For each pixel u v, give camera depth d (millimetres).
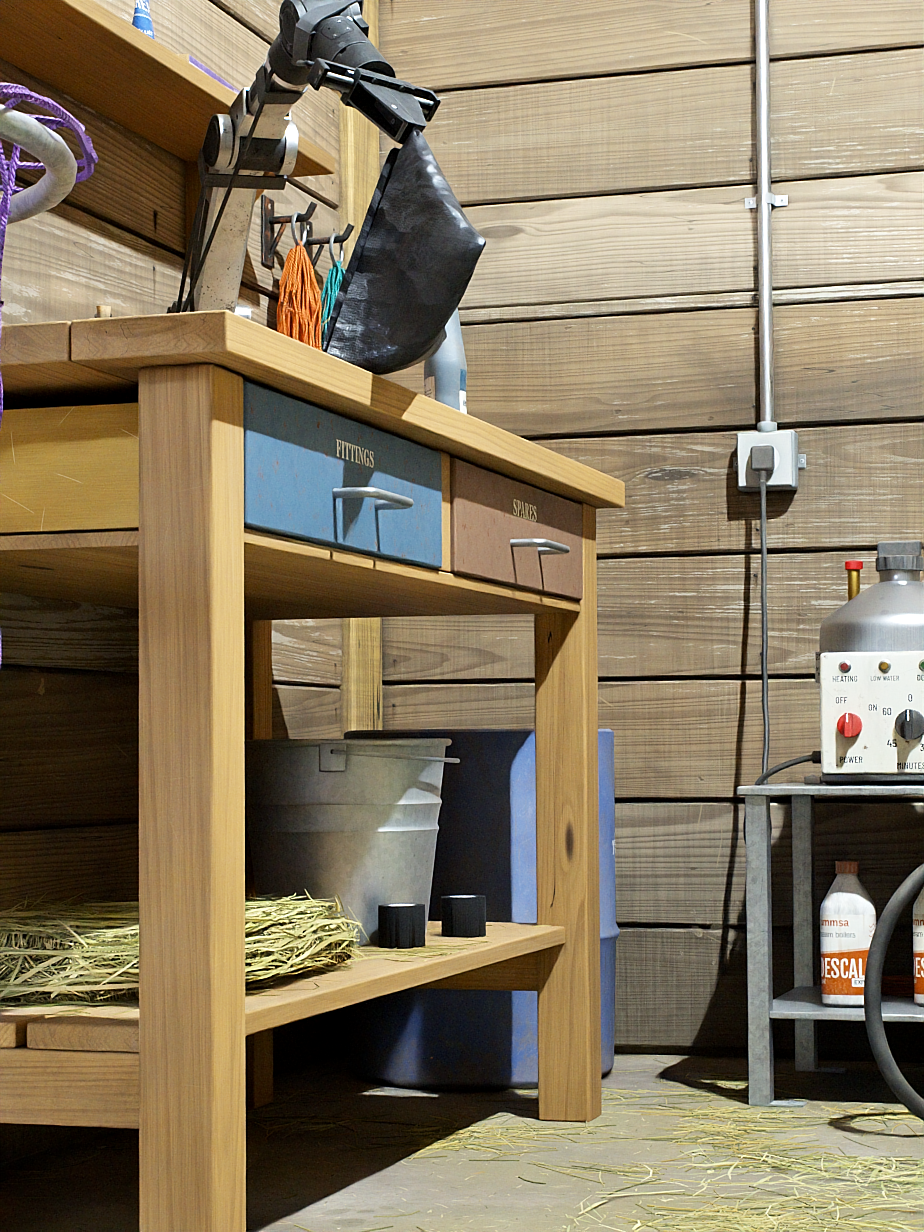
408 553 2544
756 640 3876
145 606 2074
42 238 2969
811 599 3853
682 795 3902
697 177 3936
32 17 2713
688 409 3924
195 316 2027
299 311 3608
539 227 4013
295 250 3635
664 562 3927
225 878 2067
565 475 3035
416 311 2354
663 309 3946
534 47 4029
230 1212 2063
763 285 3866
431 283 2334
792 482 3828
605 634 3952
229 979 2071
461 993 3498
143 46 2851
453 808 3510
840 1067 3743
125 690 3165
